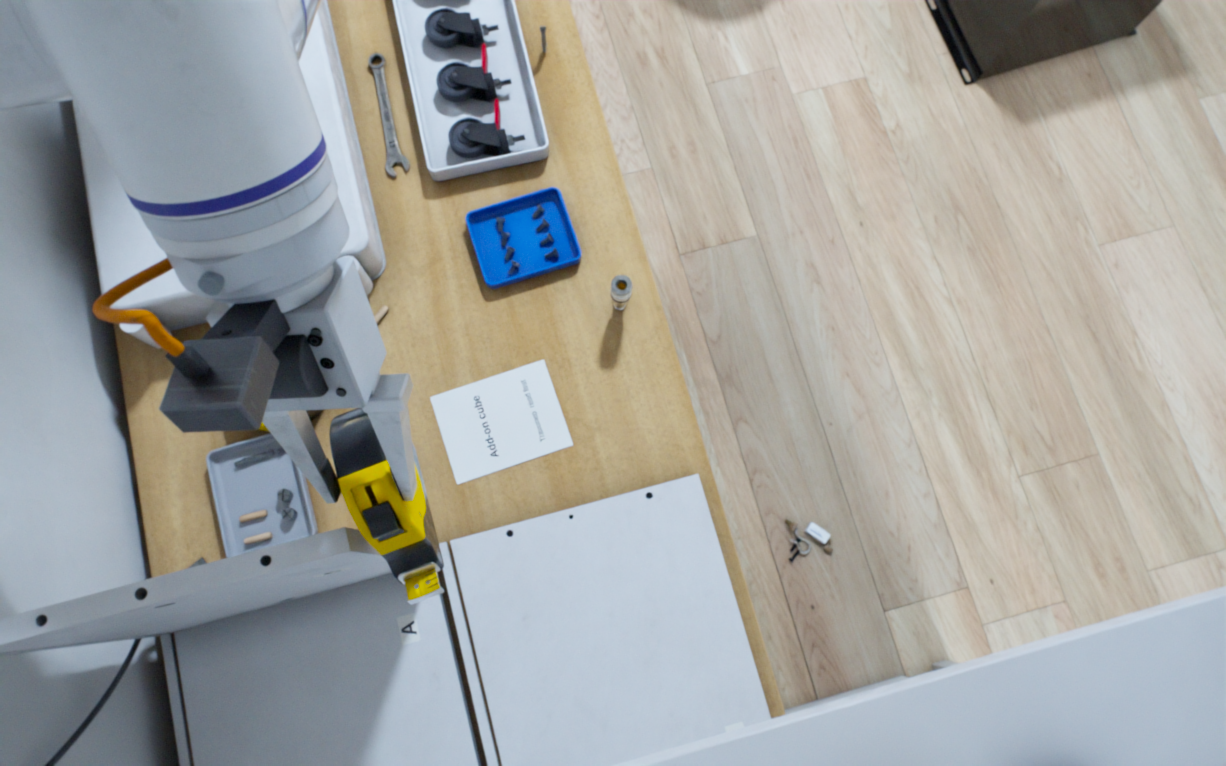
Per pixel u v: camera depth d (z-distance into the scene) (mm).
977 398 1761
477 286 1009
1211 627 421
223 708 884
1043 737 409
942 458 1733
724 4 1972
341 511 948
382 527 580
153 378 982
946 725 410
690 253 1831
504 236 1011
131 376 982
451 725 881
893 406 1757
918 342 1788
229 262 408
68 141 1049
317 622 904
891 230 1846
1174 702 413
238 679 890
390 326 997
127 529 946
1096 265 1830
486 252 1015
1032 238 1843
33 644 642
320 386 483
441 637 901
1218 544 1696
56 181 993
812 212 1854
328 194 433
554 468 960
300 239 423
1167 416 1755
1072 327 1798
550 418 973
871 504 1711
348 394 495
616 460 963
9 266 854
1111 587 1676
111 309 385
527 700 887
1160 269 1828
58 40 346
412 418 973
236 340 413
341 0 1097
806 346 1785
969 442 1740
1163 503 1714
